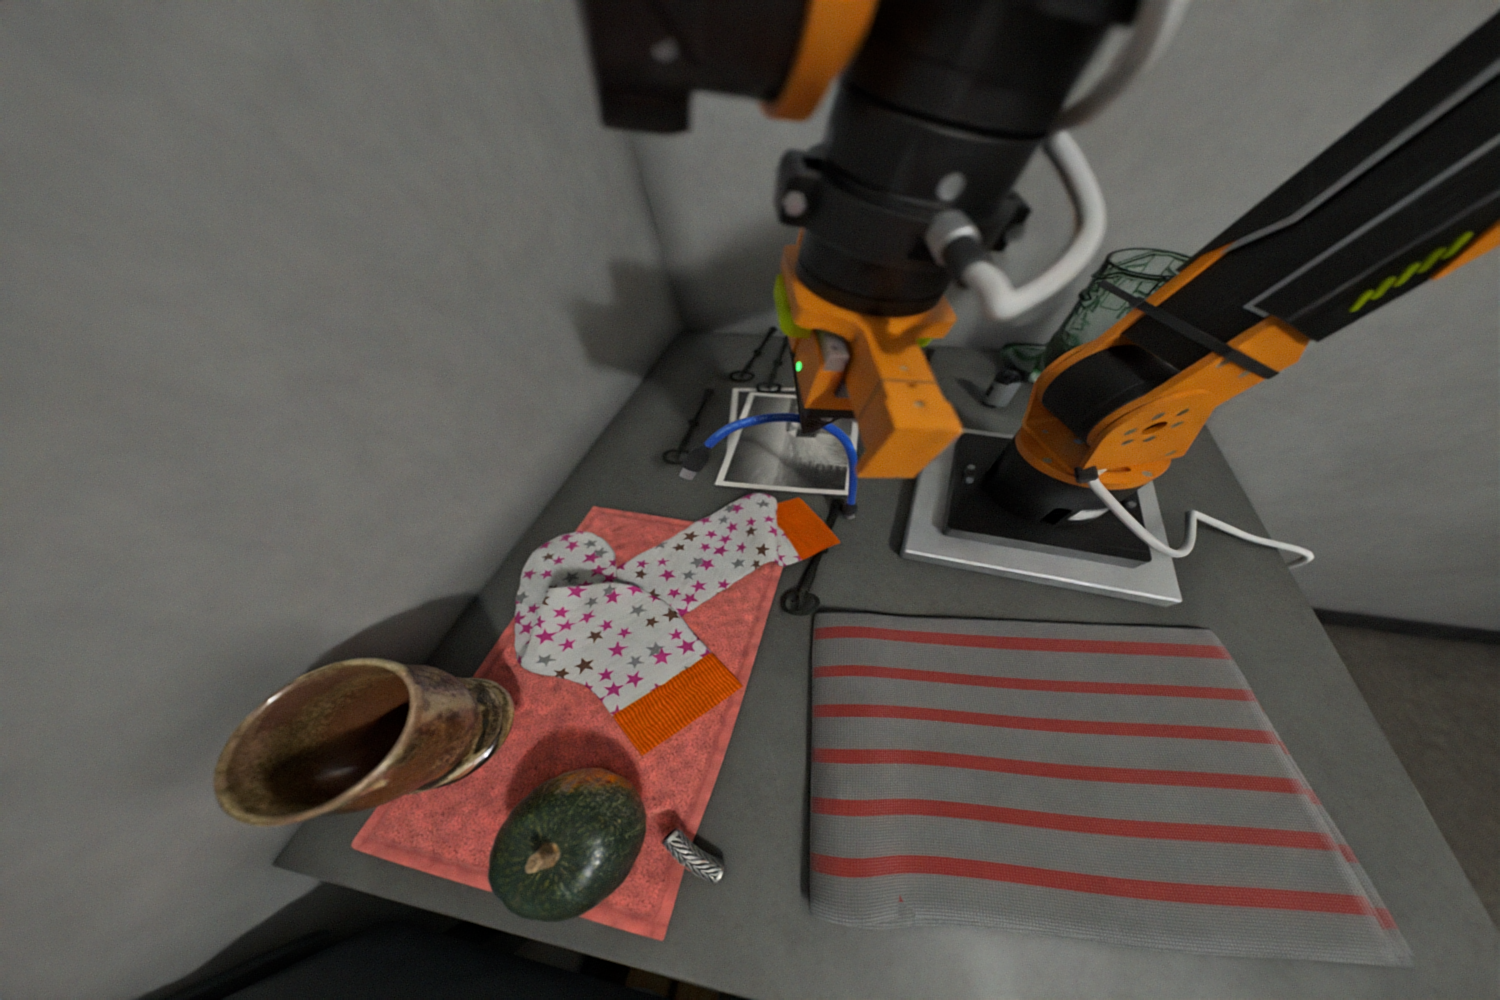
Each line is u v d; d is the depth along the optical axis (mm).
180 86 158
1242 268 187
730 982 202
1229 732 254
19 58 129
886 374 132
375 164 220
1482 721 992
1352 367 502
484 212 283
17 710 152
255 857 231
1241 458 664
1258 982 196
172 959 206
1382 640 1118
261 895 238
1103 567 318
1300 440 613
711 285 545
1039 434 292
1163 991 196
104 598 165
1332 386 528
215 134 168
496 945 334
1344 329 465
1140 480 269
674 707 276
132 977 194
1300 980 196
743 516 362
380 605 269
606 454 439
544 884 190
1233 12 290
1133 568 316
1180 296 205
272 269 191
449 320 275
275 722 198
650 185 450
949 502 347
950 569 340
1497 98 136
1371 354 485
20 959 163
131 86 148
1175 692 270
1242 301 186
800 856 230
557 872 193
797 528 364
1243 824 227
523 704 282
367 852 235
